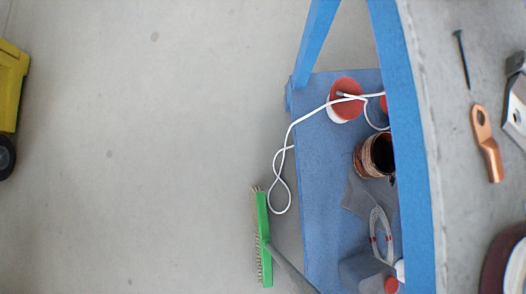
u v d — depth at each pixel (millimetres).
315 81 782
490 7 154
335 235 717
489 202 132
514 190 133
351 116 676
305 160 747
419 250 162
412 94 163
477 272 126
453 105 141
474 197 133
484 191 133
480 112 139
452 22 150
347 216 725
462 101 142
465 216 131
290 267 449
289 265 461
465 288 124
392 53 184
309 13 468
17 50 891
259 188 889
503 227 129
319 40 504
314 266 704
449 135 138
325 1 385
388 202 730
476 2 154
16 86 907
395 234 717
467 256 127
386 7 183
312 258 707
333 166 745
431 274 145
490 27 151
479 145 135
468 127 139
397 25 171
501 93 143
